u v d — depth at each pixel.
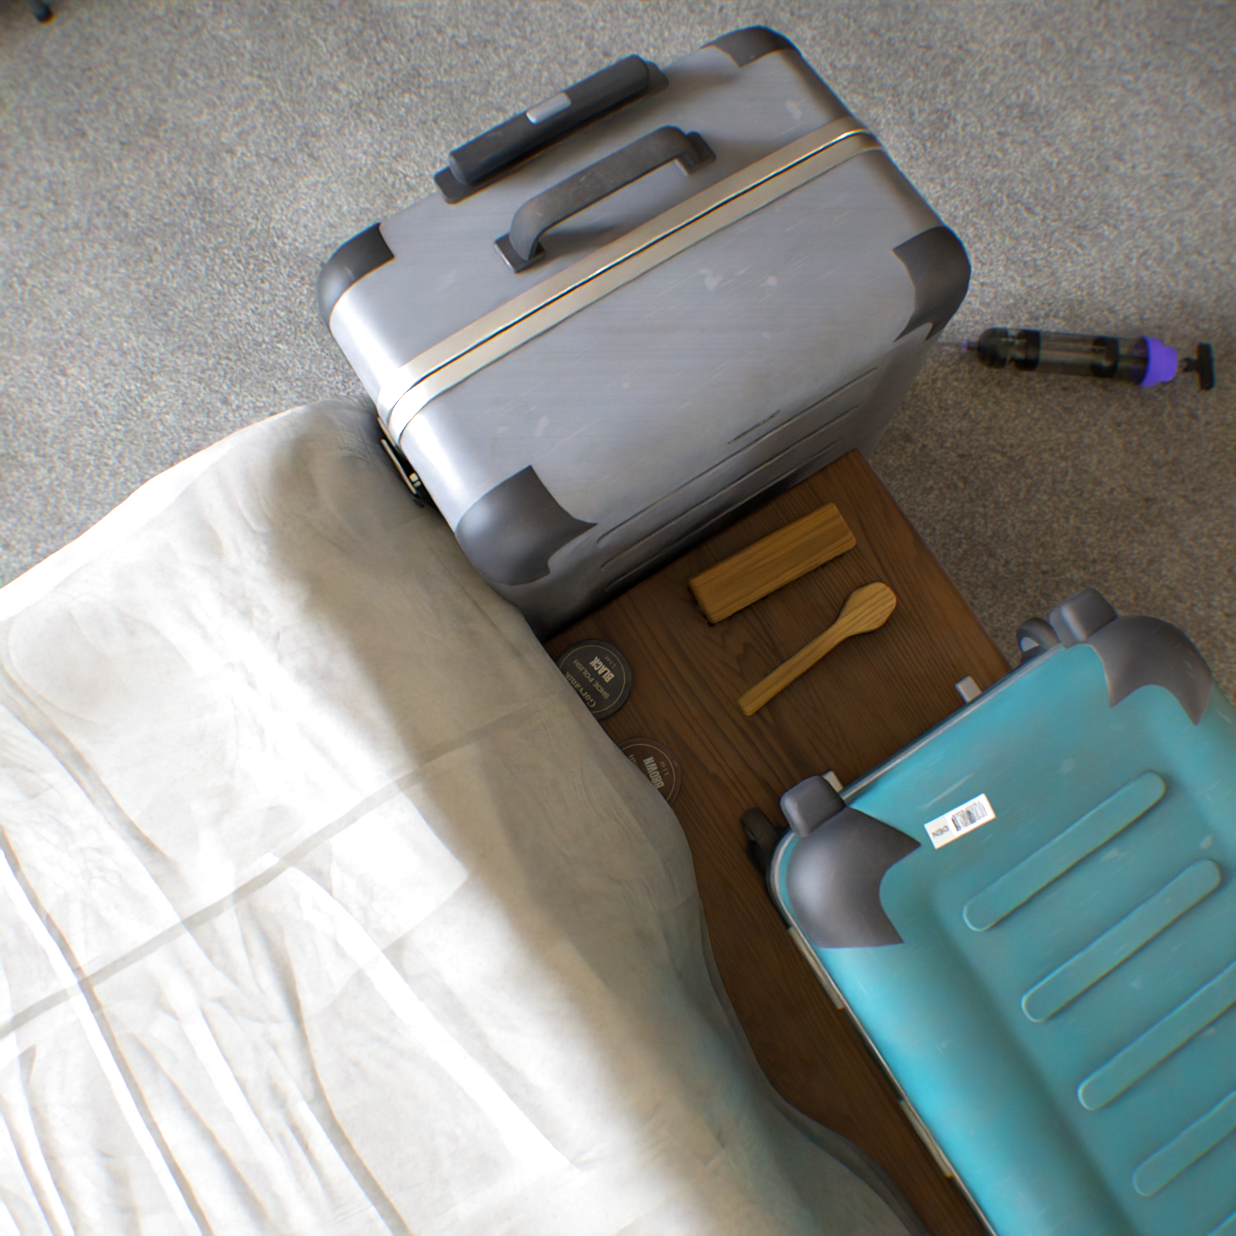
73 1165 0.655
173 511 0.735
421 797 0.693
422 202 0.755
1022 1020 0.643
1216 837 0.661
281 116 1.581
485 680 0.778
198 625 0.721
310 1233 0.645
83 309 1.527
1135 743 0.675
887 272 0.724
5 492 1.473
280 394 1.485
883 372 0.841
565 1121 0.647
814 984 0.868
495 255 0.736
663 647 0.929
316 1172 0.653
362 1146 0.656
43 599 0.719
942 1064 0.638
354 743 0.701
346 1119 0.660
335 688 0.709
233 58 1.610
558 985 0.669
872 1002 0.657
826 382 0.757
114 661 0.717
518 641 0.816
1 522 1.464
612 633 0.932
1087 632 0.713
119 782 0.710
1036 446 1.433
